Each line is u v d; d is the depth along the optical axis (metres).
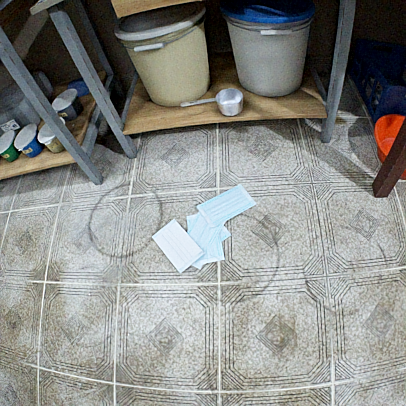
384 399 0.650
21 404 0.771
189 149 1.125
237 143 1.105
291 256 0.893
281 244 0.914
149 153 1.147
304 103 0.945
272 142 1.085
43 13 0.865
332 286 0.833
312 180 0.994
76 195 1.118
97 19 0.967
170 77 0.880
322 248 0.888
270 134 1.103
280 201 0.977
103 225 1.037
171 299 0.889
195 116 0.980
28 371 0.829
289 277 0.866
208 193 1.028
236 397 0.737
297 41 0.753
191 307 0.870
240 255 0.918
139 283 0.925
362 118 1.087
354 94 1.154
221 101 0.969
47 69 1.171
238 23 0.721
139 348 0.835
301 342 0.779
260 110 0.953
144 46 0.731
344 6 0.530
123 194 1.081
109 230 1.024
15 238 1.083
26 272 1.004
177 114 0.998
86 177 1.150
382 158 0.939
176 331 0.845
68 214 1.085
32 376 0.819
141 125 1.002
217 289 0.883
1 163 1.054
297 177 1.006
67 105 0.982
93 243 1.011
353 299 0.804
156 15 0.768
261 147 1.082
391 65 1.089
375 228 0.885
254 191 1.006
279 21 0.660
